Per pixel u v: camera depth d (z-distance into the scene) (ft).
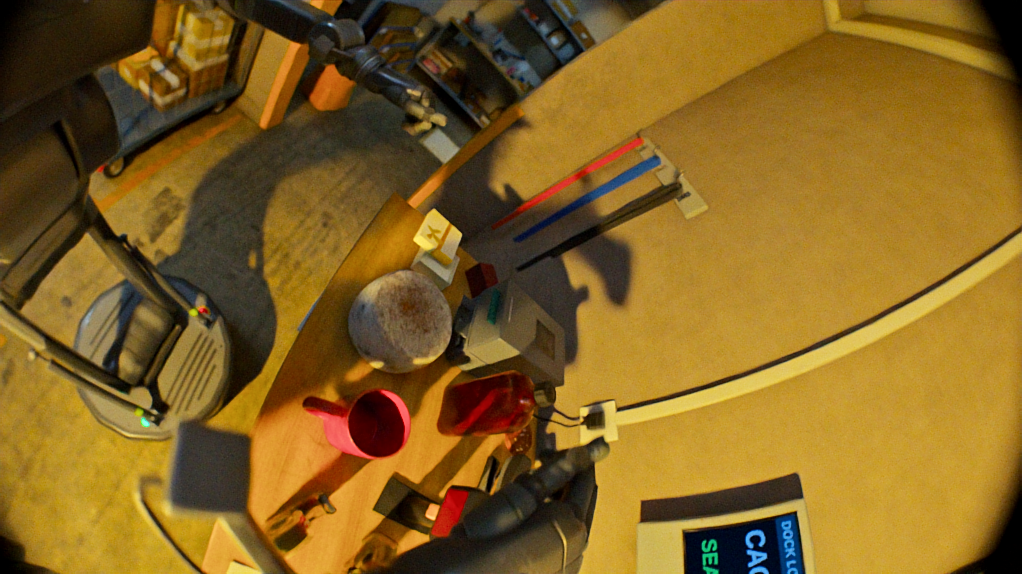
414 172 7.011
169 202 2.349
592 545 1.223
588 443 0.518
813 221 1.242
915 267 0.594
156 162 2.213
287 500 0.727
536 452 1.920
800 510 0.590
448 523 0.663
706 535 0.811
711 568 0.695
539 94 3.380
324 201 4.580
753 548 0.633
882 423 0.528
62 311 0.997
